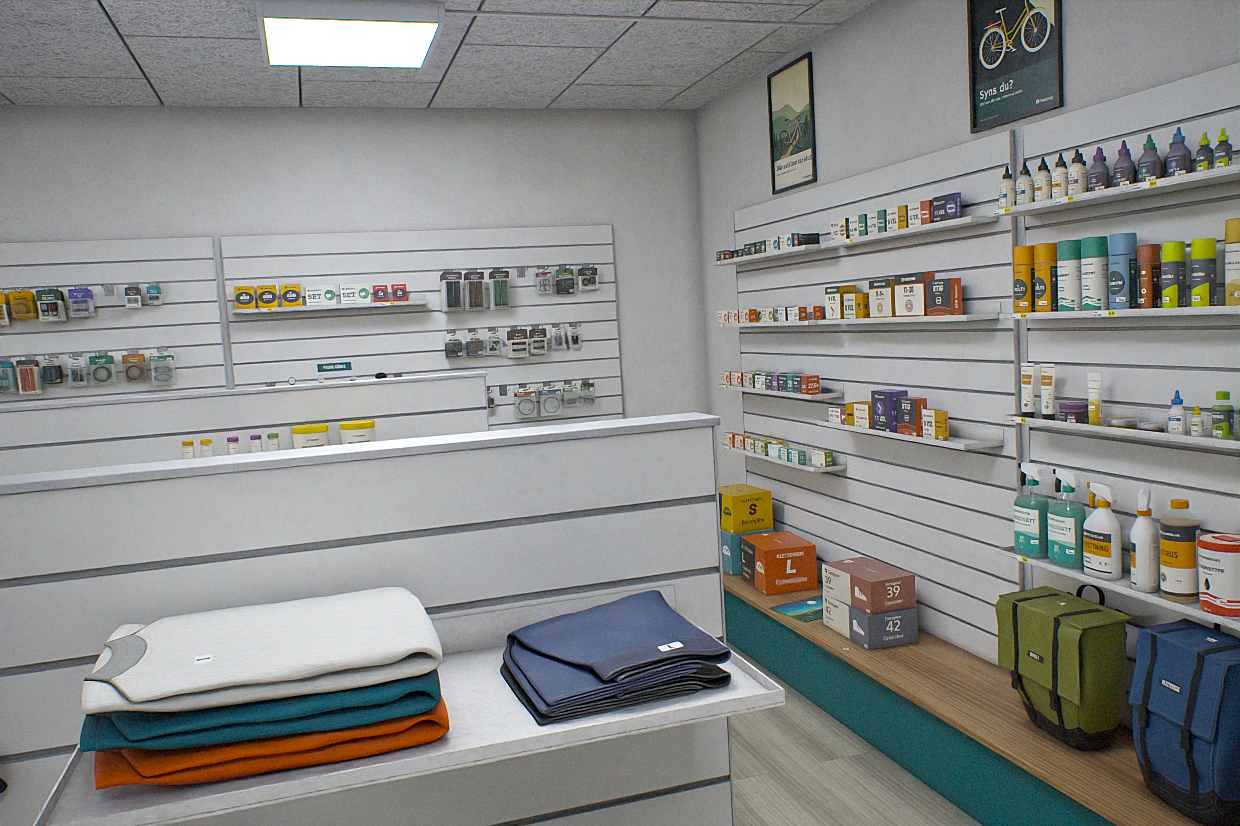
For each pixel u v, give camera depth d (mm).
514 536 1288
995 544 3164
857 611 3476
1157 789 2305
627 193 5182
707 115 5096
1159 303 2412
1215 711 2119
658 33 3801
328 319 4753
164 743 902
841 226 3770
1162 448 2507
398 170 4820
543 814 1339
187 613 1174
